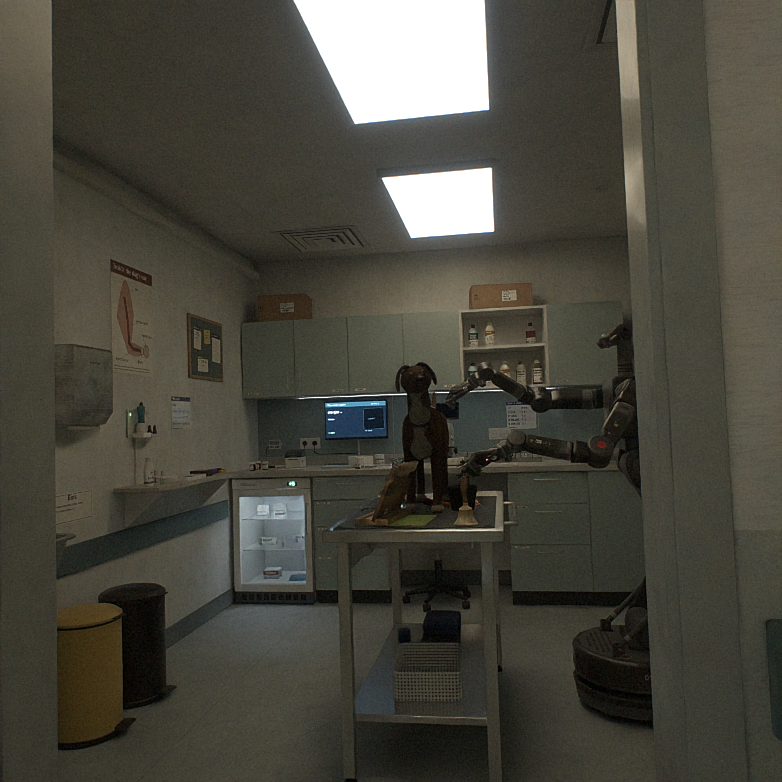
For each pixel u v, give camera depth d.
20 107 1.102
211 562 4.350
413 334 4.785
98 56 2.339
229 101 2.692
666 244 0.882
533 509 4.329
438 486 2.595
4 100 1.067
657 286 0.884
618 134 3.132
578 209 4.243
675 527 0.865
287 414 5.240
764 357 0.863
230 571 4.642
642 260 0.922
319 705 2.911
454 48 2.291
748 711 0.847
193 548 4.109
